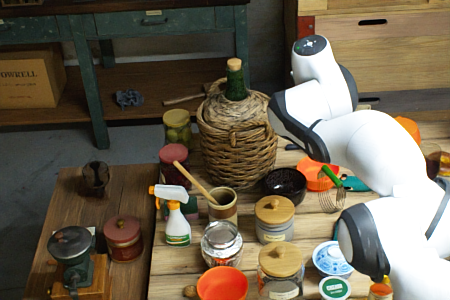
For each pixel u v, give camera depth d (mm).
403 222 978
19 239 3066
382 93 3064
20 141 3664
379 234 975
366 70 2983
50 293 1725
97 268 1713
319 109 1296
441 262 964
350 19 2824
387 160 1005
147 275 1816
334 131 1134
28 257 2974
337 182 1745
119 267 1844
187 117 2018
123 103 3475
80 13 3066
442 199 994
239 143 1800
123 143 3594
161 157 1872
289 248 1527
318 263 1619
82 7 3005
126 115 3446
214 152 1846
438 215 984
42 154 3560
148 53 3872
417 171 1012
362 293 1620
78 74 3795
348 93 1295
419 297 939
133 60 3901
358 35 2872
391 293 1511
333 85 1297
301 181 1879
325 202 1879
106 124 3742
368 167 1027
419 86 3039
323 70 1305
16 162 3519
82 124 3756
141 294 1764
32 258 2968
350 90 1297
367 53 2929
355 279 1655
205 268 1713
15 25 3096
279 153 2064
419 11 2804
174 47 3849
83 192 2100
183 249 1769
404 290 958
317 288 1640
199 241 1789
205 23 3100
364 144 1049
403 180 1008
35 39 3149
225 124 1800
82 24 3098
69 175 2170
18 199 3286
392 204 998
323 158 1160
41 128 3749
